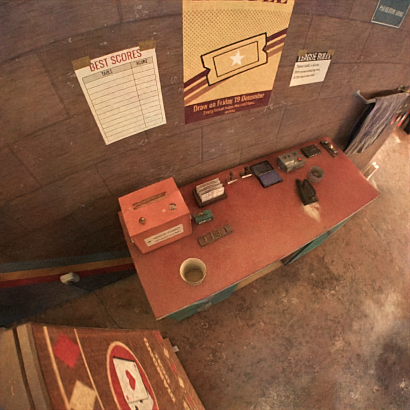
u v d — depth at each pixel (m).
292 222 0.986
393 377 1.288
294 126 1.078
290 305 1.631
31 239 0.800
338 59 0.790
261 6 0.494
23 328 0.156
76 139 0.588
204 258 0.886
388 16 0.659
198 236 0.932
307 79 0.827
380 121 1.254
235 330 1.526
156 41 0.475
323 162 1.188
